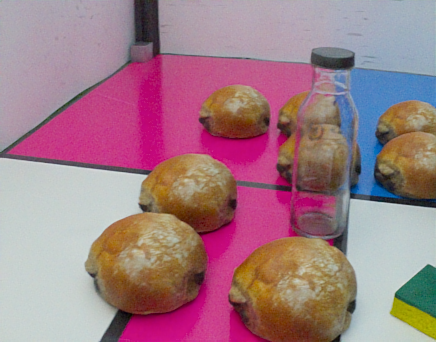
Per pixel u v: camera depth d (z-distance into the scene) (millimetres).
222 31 1119
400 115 695
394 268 475
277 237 524
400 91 944
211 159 552
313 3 1047
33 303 431
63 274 468
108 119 810
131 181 629
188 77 1004
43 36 782
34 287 450
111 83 975
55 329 404
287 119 730
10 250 499
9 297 436
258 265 401
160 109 848
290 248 400
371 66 1073
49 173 647
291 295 372
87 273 470
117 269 408
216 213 519
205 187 515
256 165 668
